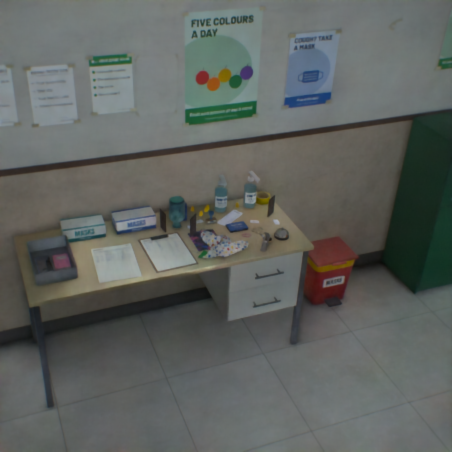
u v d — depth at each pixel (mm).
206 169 3719
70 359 3762
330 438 3363
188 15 3199
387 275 4555
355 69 3731
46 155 3318
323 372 3747
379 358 3863
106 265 3295
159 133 3484
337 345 3940
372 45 3688
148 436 3329
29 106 3154
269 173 3902
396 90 3921
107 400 3516
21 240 3458
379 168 4209
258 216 3750
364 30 3616
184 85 3389
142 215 3562
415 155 4118
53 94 3163
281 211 3806
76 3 2984
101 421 3399
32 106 3158
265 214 3771
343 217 4327
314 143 3906
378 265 4651
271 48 3462
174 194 3730
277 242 3531
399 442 3364
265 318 4120
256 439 3337
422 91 3999
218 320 4087
